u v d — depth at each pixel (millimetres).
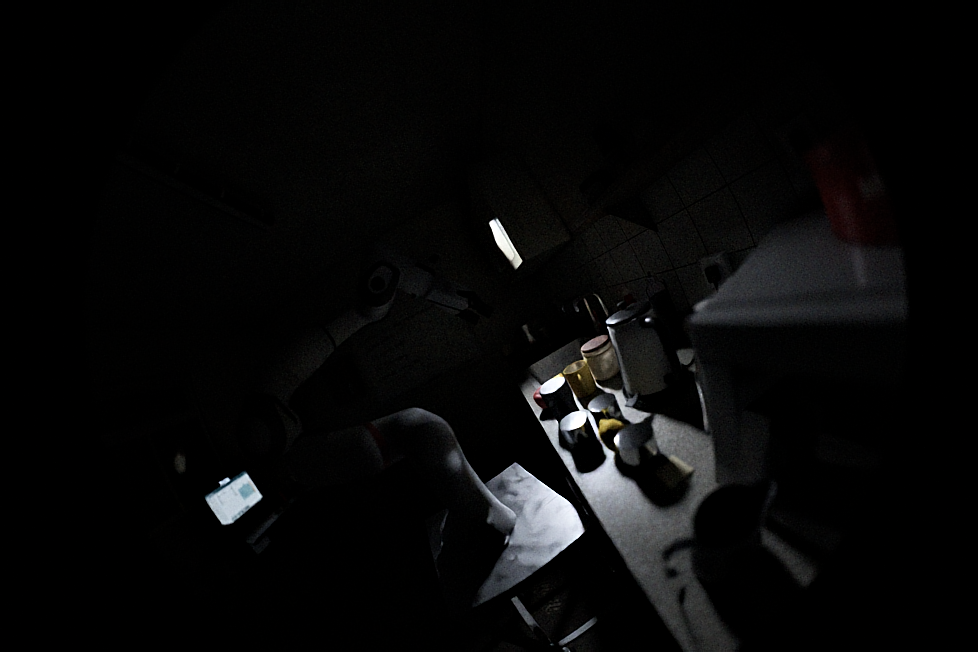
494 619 505
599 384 706
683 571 107
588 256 1083
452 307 613
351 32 353
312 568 474
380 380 1993
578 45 374
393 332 2014
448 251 2077
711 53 100
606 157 494
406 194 1684
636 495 267
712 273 428
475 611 230
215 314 1165
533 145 962
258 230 974
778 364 88
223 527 326
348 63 488
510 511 488
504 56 644
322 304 1988
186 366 809
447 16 454
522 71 645
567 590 572
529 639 235
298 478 282
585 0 218
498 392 2069
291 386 348
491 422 2057
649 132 322
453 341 2044
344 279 2010
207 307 1023
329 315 1991
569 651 224
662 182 485
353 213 1513
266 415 261
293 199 1001
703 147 312
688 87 242
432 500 1765
